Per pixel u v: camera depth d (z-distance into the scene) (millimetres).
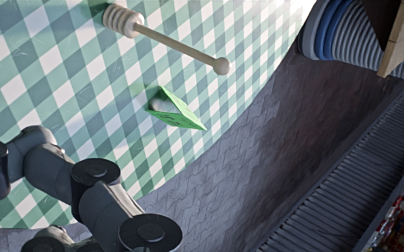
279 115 3971
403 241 6873
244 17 557
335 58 3605
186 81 519
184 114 469
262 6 580
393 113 7874
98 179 155
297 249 5142
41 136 176
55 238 182
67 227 2325
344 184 6184
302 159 5113
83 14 360
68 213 454
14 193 384
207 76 550
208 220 3745
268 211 4954
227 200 3878
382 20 1904
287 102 3985
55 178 160
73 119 404
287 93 3895
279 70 3558
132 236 133
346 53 3449
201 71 535
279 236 5262
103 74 409
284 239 5235
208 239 3930
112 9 376
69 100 390
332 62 4499
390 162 6723
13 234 2028
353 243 5308
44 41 342
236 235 4469
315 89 4434
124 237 132
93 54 389
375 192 6102
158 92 487
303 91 4187
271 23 620
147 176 541
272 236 5248
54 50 353
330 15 3378
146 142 509
